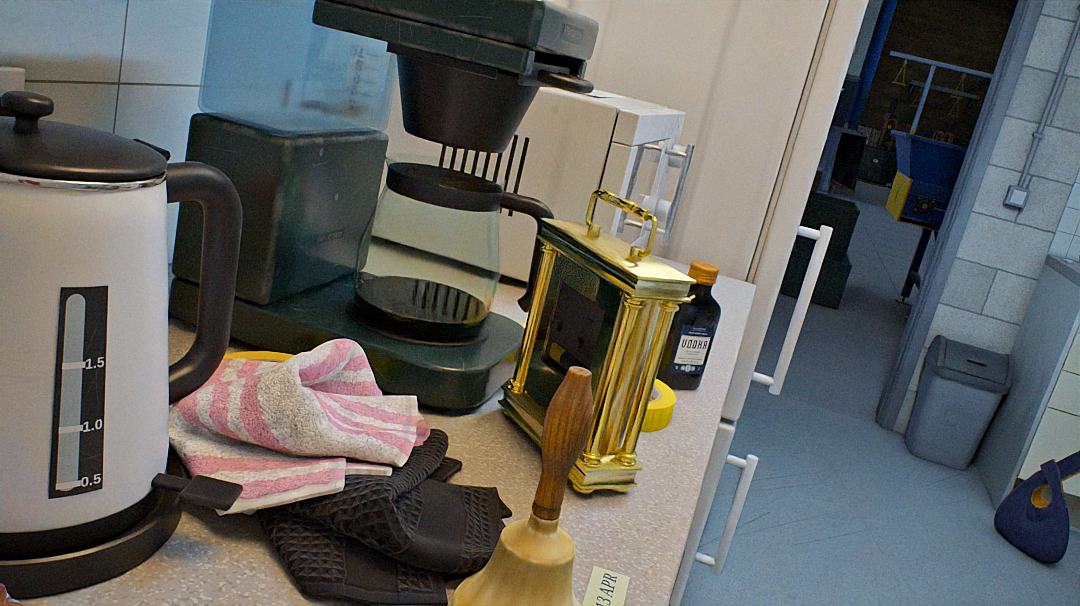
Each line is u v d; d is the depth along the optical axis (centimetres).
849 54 155.6
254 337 80.3
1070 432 313.4
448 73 74.0
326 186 83.7
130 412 47.5
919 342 376.7
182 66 91.7
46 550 45.5
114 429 46.7
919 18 2405.4
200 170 54.0
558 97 115.8
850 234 652.4
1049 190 352.7
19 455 43.6
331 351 64.2
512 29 68.2
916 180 596.2
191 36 91.7
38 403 43.5
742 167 164.3
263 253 78.3
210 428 57.7
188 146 78.4
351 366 69.1
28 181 41.1
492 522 61.0
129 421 47.5
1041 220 355.7
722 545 183.4
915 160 588.4
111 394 46.1
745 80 161.1
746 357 170.9
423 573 54.0
